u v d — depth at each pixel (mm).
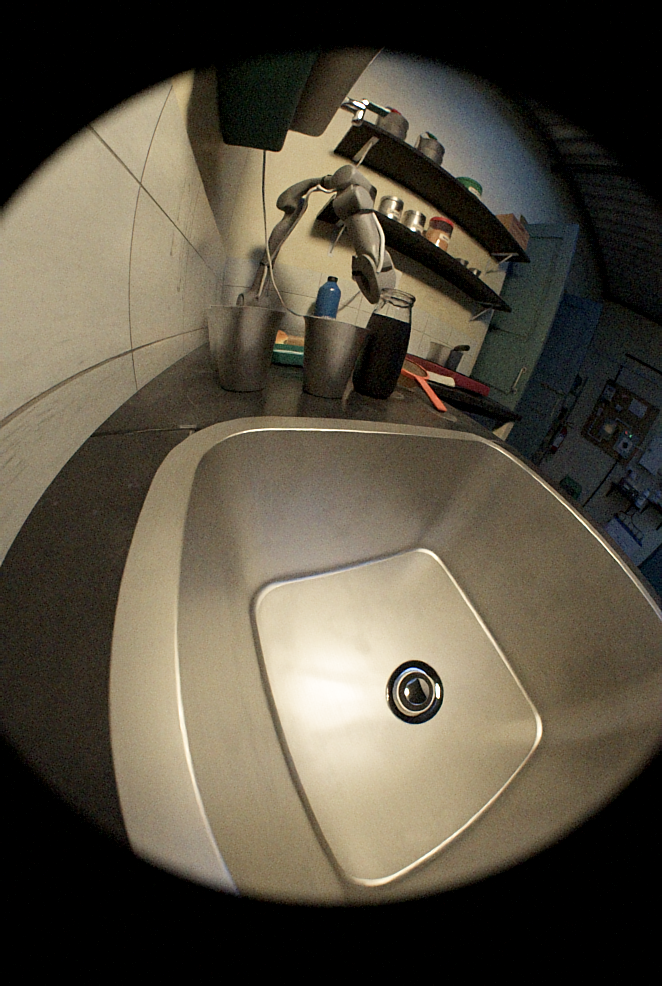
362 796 78
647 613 62
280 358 313
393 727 136
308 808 64
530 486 205
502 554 234
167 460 93
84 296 58
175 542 63
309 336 188
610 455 1494
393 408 251
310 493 187
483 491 264
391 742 123
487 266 775
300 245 577
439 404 308
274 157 301
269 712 127
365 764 105
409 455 205
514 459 226
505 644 204
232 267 550
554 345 1244
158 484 80
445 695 164
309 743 117
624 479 1230
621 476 1380
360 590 265
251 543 187
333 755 110
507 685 166
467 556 284
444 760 103
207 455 108
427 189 436
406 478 224
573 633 129
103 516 60
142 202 61
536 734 102
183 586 56
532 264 673
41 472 52
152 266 123
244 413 156
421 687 170
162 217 98
